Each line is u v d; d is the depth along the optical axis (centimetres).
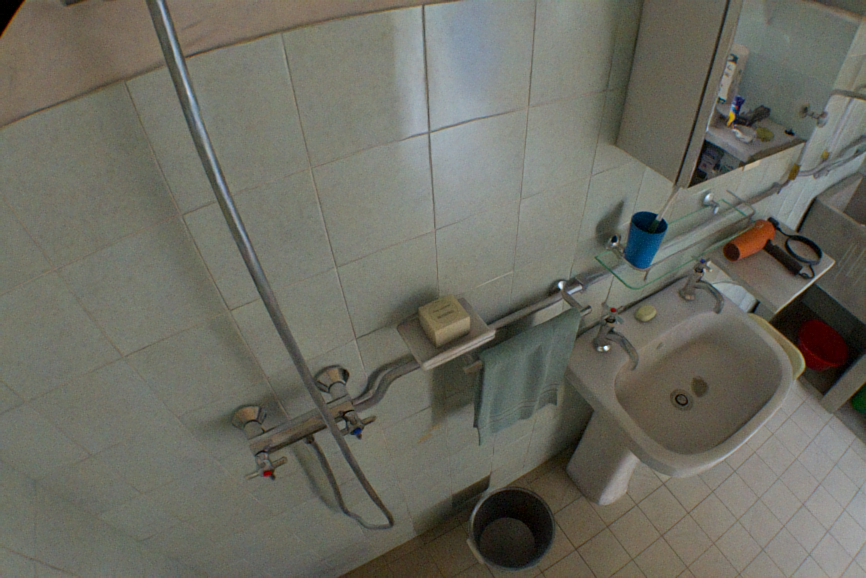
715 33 48.1
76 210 37.1
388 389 85.6
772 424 181.3
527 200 71.2
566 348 91.5
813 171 122.4
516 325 94.6
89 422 53.1
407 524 142.9
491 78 53.0
